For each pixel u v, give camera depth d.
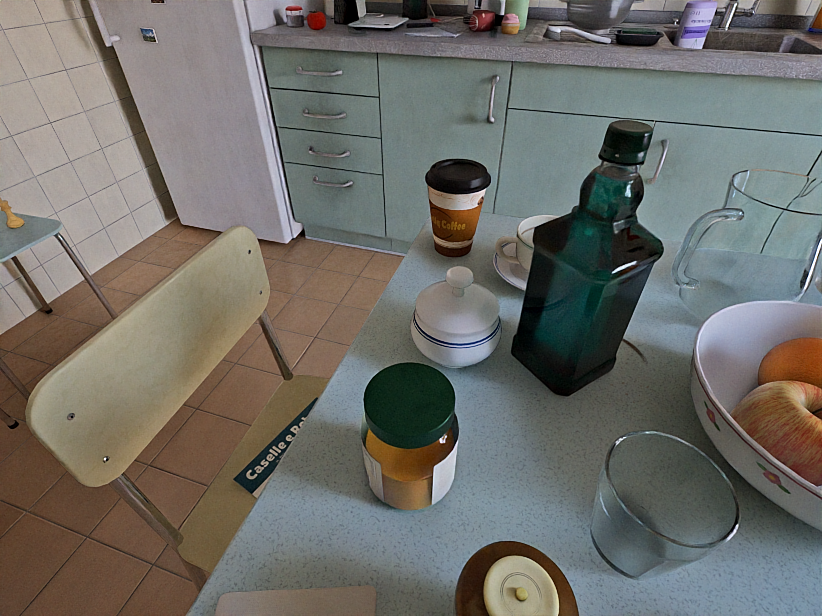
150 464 1.222
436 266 0.597
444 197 0.548
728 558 0.314
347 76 1.541
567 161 1.484
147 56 1.662
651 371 0.450
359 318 1.691
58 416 0.435
